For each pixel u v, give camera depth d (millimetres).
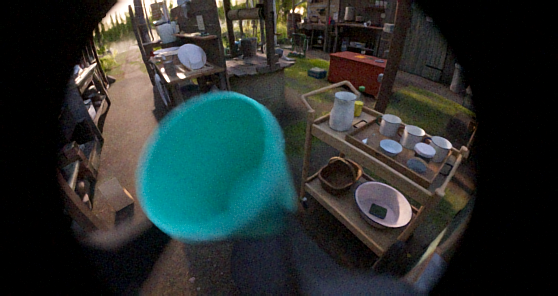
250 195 174
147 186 91
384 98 1850
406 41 3735
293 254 69
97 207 1489
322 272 55
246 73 2014
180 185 119
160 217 82
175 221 89
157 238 96
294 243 77
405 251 1095
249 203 70
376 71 2661
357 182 1153
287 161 1842
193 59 1604
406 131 780
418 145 663
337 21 5574
